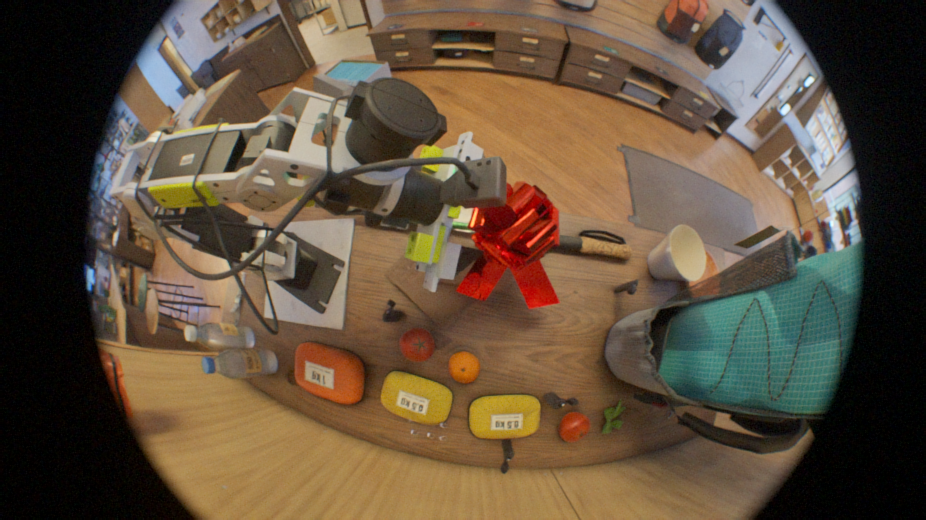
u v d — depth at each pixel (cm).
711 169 151.4
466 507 23.1
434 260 27.8
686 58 118.8
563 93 167.8
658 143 155.3
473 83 169.4
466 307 46.6
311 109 14.3
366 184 20.1
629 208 135.6
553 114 158.8
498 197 20.2
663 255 41.6
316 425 36.7
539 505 23.6
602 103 166.4
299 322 43.8
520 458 36.8
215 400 23.4
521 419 35.7
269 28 115.0
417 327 42.2
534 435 38.5
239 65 135.5
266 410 32.3
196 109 61.6
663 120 166.0
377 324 45.4
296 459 22.6
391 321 42.1
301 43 161.0
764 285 15.2
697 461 23.2
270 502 10.4
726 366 16.5
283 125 14.9
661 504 15.4
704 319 24.7
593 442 37.1
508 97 163.8
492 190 20.3
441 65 168.4
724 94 127.8
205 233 19.3
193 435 10.7
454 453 37.3
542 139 150.5
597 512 19.1
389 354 43.6
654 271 46.5
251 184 12.9
